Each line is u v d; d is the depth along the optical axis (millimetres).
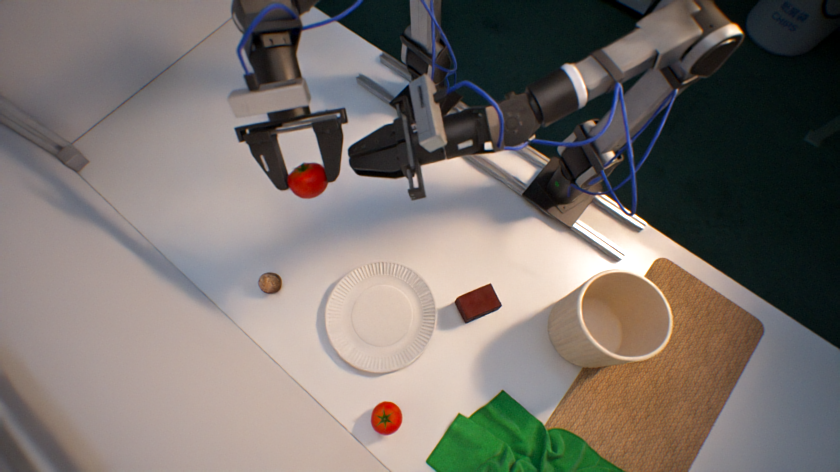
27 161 694
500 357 784
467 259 851
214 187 917
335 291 816
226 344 640
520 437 720
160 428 310
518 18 2018
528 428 730
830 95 1837
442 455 728
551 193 851
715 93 1850
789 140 1762
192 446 322
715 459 721
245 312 821
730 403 751
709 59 478
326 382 774
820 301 1529
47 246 447
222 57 1041
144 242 834
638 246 855
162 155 947
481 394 762
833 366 769
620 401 752
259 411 497
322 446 561
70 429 241
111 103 976
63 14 800
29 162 698
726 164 1728
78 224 602
